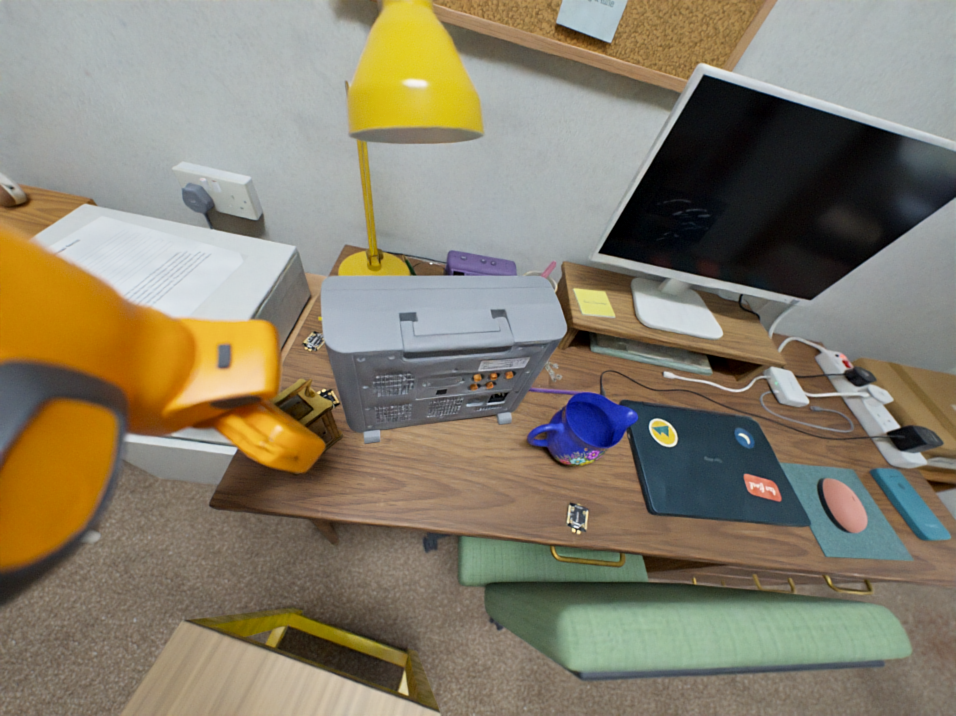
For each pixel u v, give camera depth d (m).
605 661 0.287
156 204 0.787
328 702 0.427
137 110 0.630
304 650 0.902
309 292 0.818
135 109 0.629
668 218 0.557
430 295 0.422
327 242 0.841
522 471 0.554
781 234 0.567
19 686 0.772
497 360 0.445
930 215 0.525
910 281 0.819
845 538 0.598
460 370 0.443
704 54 0.506
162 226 0.668
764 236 0.572
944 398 0.927
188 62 0.567
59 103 0.630
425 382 0.458
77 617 0.854
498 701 0.919
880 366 0.957
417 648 0.950
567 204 0.721
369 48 0.273
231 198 0.725
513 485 0.537
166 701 0.401
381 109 0.270
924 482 0.722
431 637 0.970
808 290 0.656
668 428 0.643
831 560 0.570
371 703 0.434
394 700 0.439
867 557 0.584
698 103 0.431
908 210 0.521
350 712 0.425
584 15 0.478
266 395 0.251
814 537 0.590
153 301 0.563
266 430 0.278
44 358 0.153
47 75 0.595
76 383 0.158
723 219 0.552
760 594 0.415
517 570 0.704
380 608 0.986
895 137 0.446
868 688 1.118
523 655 0.988
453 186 0.706
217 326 0.251
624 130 0.604
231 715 0.404
